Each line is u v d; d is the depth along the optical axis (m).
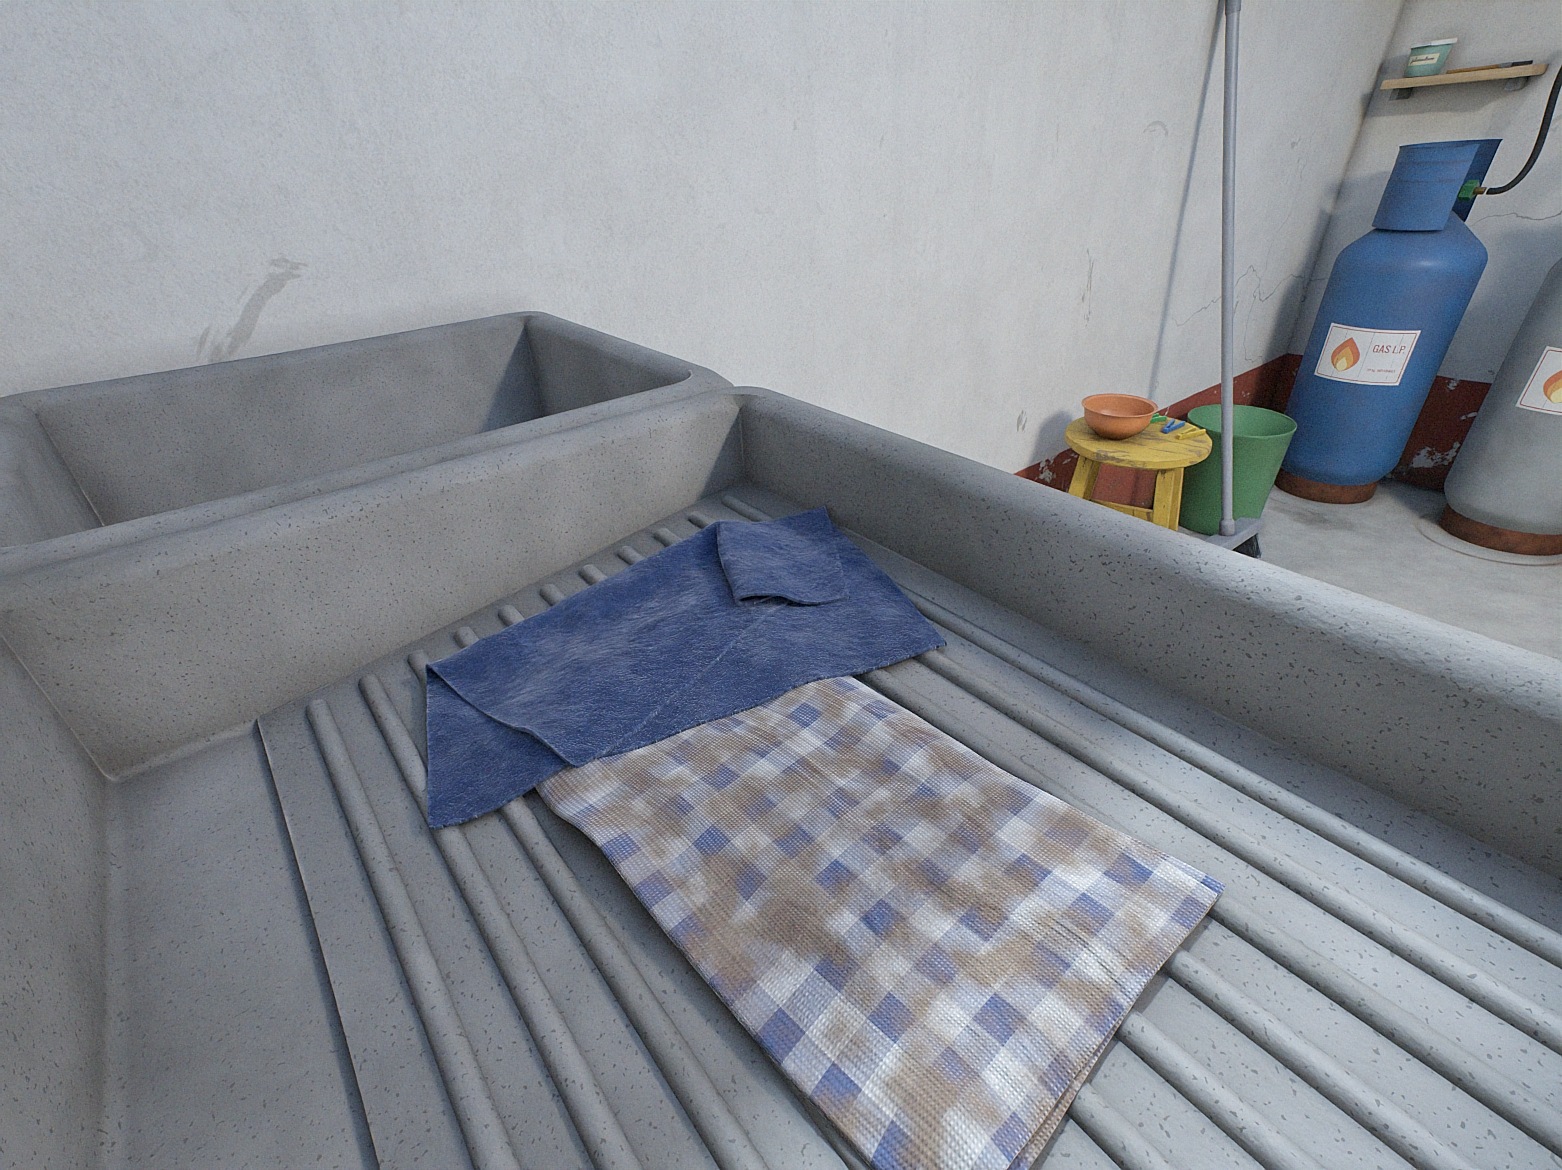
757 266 1.103
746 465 0.599
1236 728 0.341
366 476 0.475
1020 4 1.215
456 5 0.771
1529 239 1.956
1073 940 0.267
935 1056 0.243
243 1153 0.261
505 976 0.294
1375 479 2.170
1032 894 0.283
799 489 0.554
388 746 0.412
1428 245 1.873
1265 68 1.717
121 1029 0.299
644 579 0.484
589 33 0.853
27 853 0.297
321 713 0.437
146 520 0.425
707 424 0.566
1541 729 0.259
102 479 0.695
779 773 0.349
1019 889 0.286
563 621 0.468
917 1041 0.248
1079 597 0.390
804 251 1.143
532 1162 0.244
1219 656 0.340
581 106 0.877
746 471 0.602
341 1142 0.261
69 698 0.391
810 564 0.479
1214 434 1.961
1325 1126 0.224
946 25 1.143
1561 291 1.727
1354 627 0.297
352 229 0.789
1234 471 1.973
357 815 0.369
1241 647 0.330
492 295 0.897
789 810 0.332
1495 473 1.891
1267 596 0.319
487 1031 0.280
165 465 0.718
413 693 0.446
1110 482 2.039
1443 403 2.187
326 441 0.792
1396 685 0.288
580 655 0.433
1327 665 0.305
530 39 0.821
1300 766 0.321
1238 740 0.336
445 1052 0.272
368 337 0.835
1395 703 0.290
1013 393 1.610
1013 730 0.359
